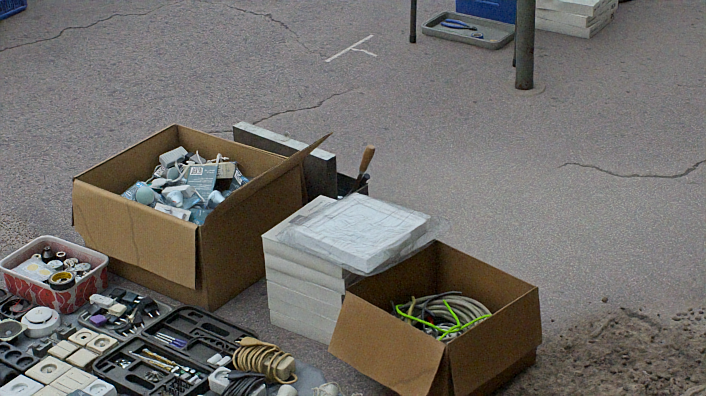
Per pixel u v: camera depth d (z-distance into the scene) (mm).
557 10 4790
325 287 3074
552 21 4823
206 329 3231
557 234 3573
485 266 3069
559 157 3968
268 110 4342
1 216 3787
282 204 3420
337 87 4482
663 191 3759
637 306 3261
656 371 3026
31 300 3368
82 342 3161
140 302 3289
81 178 3426
